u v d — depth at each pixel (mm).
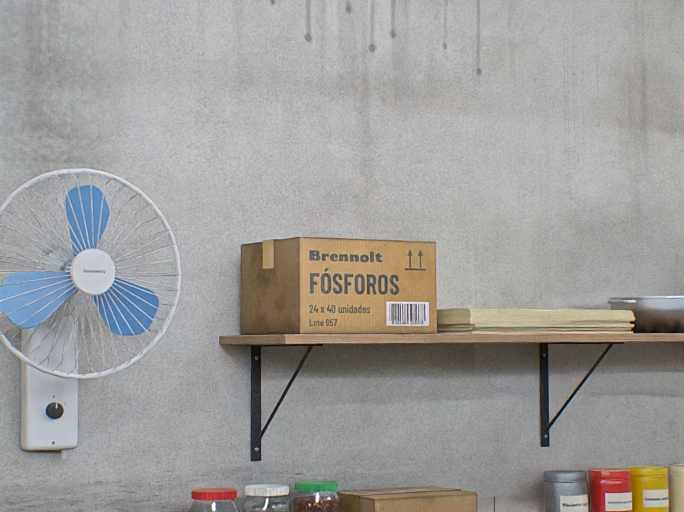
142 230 3161
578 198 3747
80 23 3118
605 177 3794
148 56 3190
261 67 3323
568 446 3690
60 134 3083
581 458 3708
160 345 3168
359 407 3401
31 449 2971
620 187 3816
